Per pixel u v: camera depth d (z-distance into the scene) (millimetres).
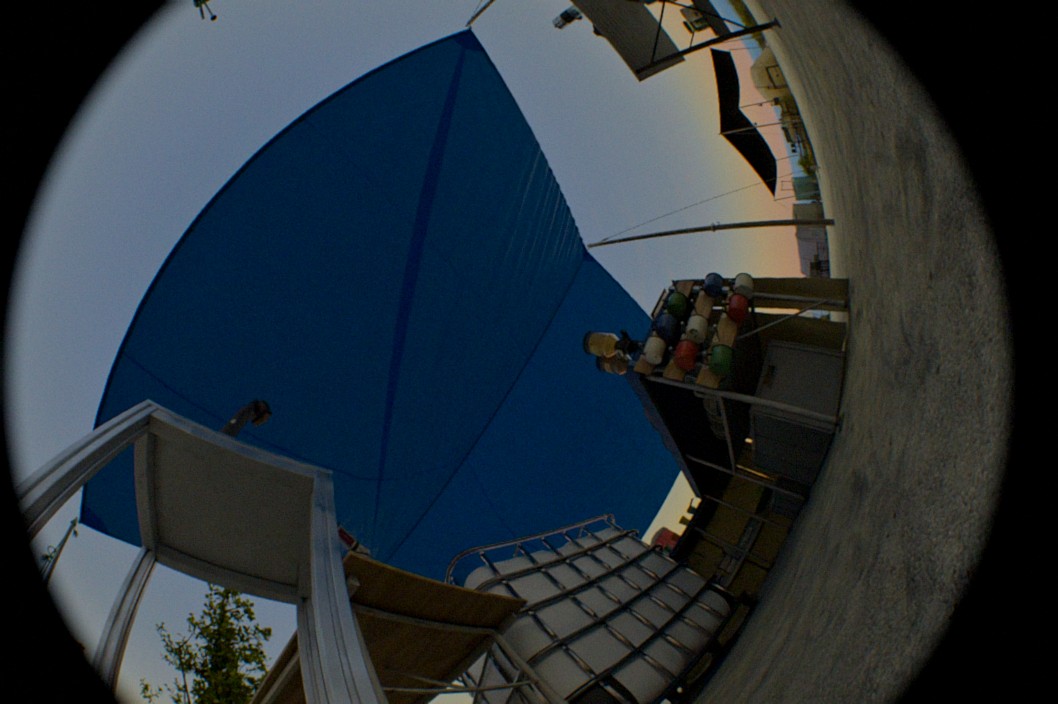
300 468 490
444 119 1586
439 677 784
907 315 112
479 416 2978
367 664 390
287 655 474
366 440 2057
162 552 286
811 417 642
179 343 973
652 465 3744
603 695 582
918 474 61
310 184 1218
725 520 2330
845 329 776
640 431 3583
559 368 3302
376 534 2656
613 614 962
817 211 8623
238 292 1153
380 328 1825
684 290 1296
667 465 3922
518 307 2786
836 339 858
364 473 2164
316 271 1422
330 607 231
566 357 3339
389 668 641
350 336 1710
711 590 1081
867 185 177
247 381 1327
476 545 3072
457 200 1888
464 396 2683
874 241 212
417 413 2333
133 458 824
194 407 1114
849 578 112
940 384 50
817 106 393
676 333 1476
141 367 819
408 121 1431
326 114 1095
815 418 629
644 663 704
